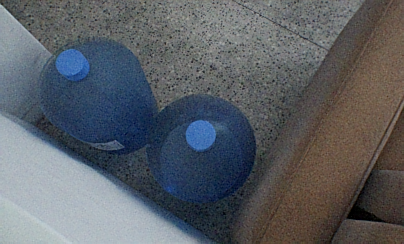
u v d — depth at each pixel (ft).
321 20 4.259
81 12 4.316
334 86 2.089
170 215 3.284
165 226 2.256
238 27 4.248
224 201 3.745
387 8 2.144
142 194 3.679
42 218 0.900
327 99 2.064
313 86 2.870
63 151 2.995
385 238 1.411
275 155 2.696
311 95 2.647
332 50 3.084
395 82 1.984
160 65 4.136
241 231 2.200
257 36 4.216
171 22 4.273
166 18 4.287
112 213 1.556
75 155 3.332
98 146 3.233
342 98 1.991
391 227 1.443
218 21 4.271
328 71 2.482
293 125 2.680
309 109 2.370
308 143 1.969
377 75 1.994
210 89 4.057
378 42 2.060
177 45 4.198
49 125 3.970
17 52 3.079
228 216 3.707
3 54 2.949
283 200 1.866
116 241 1.124
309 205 1.823
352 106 1.953
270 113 3.979
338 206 1.830
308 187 1.847
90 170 2.809
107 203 1.738
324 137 1.927
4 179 1.044
